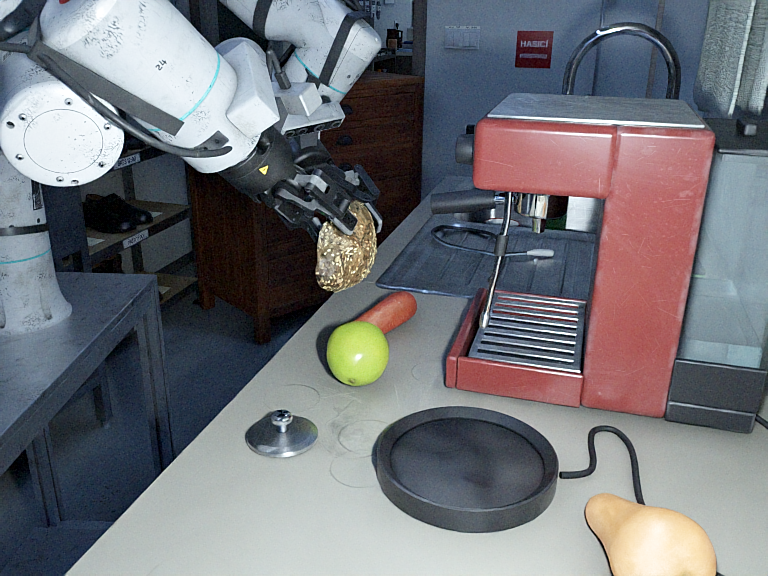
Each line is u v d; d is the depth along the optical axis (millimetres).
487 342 856
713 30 1042
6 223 1146
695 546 469
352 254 869
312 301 3004
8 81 602
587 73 3015
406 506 579
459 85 3183
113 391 2539
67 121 599
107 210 2777
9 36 652
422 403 746
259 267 2772
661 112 686
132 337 2949
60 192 1956
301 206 775
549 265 1160
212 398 2501
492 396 761
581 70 3018
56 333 1198
